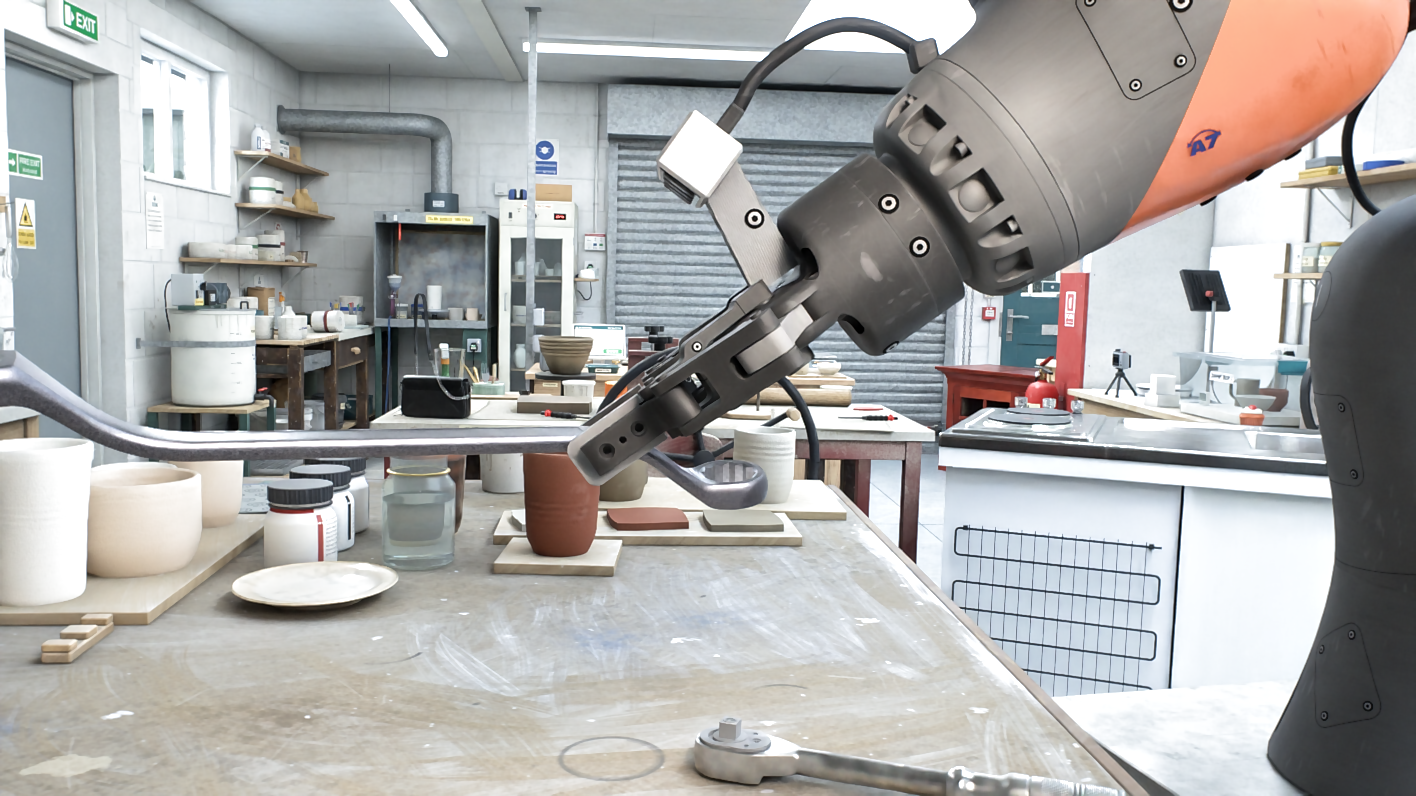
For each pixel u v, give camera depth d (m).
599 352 5.920
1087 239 0.465
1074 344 5.069
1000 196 0.446
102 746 0.746
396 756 0.742
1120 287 4.975
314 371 8.224
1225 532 2.374
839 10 6.763
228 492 1.333
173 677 0.875
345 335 6.892
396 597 1.107
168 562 1.122
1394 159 3.660
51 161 4.969
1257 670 2.373
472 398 3.363
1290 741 0.874
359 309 7.665
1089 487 2.470
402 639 0.980
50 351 4.991
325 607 1.057
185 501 1.128
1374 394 0.804
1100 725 0.966
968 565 2.580
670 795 0.696
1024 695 0.884
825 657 0.962
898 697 0.873
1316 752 0.842
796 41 0.491
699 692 0.872
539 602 1.103
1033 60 0.443
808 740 0.786
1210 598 2.395
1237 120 0.439
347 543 1.284
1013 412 2.809
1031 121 0.439
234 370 5.569
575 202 8.238
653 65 7.435
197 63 6.342
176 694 0.840
